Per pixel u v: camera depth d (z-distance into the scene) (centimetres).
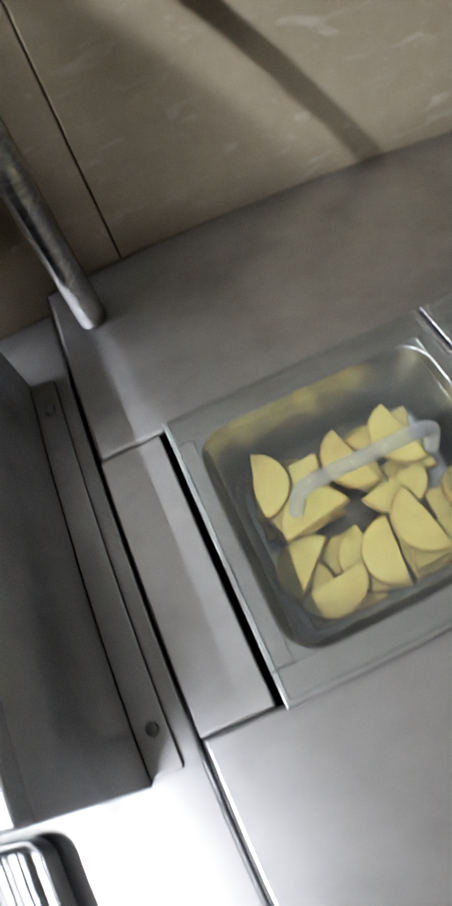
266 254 39.5
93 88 30.6
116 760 24.1
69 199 36.7
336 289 36.7
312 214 40.6
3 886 23.1
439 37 34.6
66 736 20.8
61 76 29.1
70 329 40.0
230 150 38.2
